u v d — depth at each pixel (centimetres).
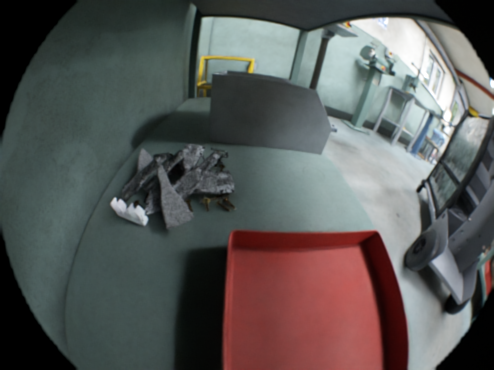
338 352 10.5
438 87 120.8
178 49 54.2
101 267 14.0
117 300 11.7
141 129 44.0
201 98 85.5
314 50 123.6
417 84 107.3
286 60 133.3
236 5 36.7
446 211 30.9
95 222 18.9
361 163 93.5
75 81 10.5
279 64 136.5
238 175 35.1
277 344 12.2
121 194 25.1
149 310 12.7
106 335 6.6
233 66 134.6
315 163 44.6
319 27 46.3
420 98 147.2
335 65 135.0
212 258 20.6
